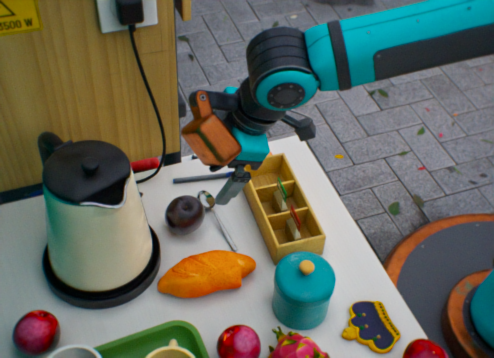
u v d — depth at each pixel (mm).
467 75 2704
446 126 2505
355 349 1035
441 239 1586
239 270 1074
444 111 2559
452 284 1505
